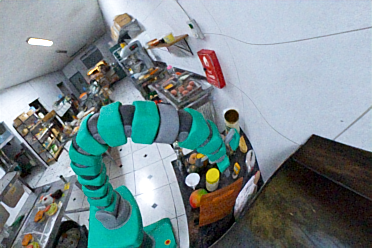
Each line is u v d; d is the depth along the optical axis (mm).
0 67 2922
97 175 472
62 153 4686
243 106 326
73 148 395
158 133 264
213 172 464
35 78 6435
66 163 3813
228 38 167
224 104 647
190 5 336
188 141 249
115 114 291
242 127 403
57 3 1978
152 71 1981
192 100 871
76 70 9247
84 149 370
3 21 1580
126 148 2502
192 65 953
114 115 290
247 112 276
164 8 699
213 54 469
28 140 4432
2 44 2150
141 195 1489
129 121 280
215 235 226
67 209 2199
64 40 4327
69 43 5031
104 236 563
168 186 1299
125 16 1722
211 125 239
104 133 311
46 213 970
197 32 483
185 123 238
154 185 1462
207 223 342
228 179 387
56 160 4315
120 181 1946
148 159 1881
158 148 1890
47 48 4009
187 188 625
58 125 6823
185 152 1439
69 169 3401
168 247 631
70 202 2313
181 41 871
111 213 546
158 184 1429
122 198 629
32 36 2672
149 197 1383
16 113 4537
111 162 2489
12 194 1050
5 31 1855
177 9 536
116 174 2134
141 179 1691
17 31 2104
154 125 254
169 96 1157
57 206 1001
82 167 439
